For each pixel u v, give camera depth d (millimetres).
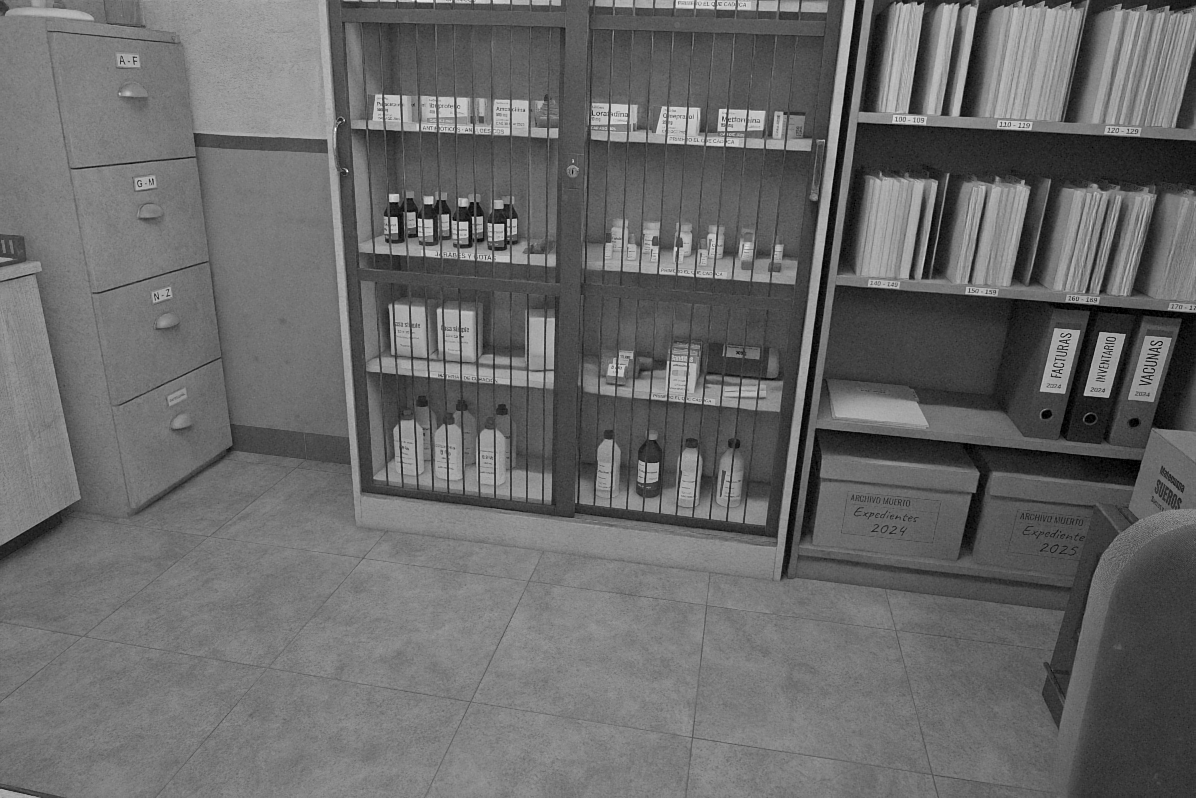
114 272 2128
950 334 2192
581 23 1776
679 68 2087
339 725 1594
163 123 2250
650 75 1821
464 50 2166
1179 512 659
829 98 1764
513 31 2128
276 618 1906
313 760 1507
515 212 2289
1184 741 664
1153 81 1650
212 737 1548
